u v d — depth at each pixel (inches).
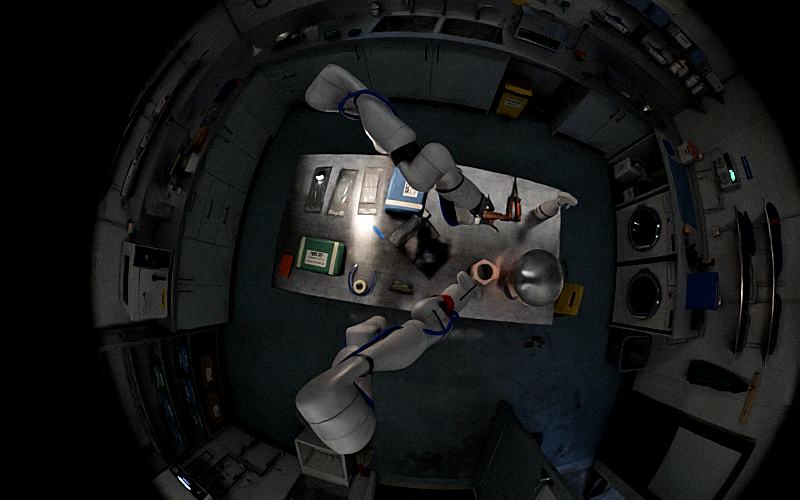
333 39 37.71
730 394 25.86
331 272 34.83
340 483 53.97
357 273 37.14
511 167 79.06
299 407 8.44
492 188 40.58
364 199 37.23
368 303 37.16
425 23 45.09
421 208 36.44
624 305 75.17
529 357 76.73
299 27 35.84
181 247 33.24
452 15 42.80
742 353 26.00
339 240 36.96
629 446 62.17
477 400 73.90
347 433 8.81
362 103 13.50
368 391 14.15
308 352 67.65
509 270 34.16
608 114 58.14
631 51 35.54
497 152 78.72
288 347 66.65
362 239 37.47
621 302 77.18
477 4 37.33
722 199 38.25
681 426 40.47
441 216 39.23
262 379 64.04
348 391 9.93
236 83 32.37
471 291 25.44
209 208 43.50
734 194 31.42
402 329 16.72
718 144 32.72
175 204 29.69
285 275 34.85
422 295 38.30
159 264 23.65
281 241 35.46
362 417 9.80
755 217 22.53
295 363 66.69
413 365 71.95
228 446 42.23
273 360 65.40
